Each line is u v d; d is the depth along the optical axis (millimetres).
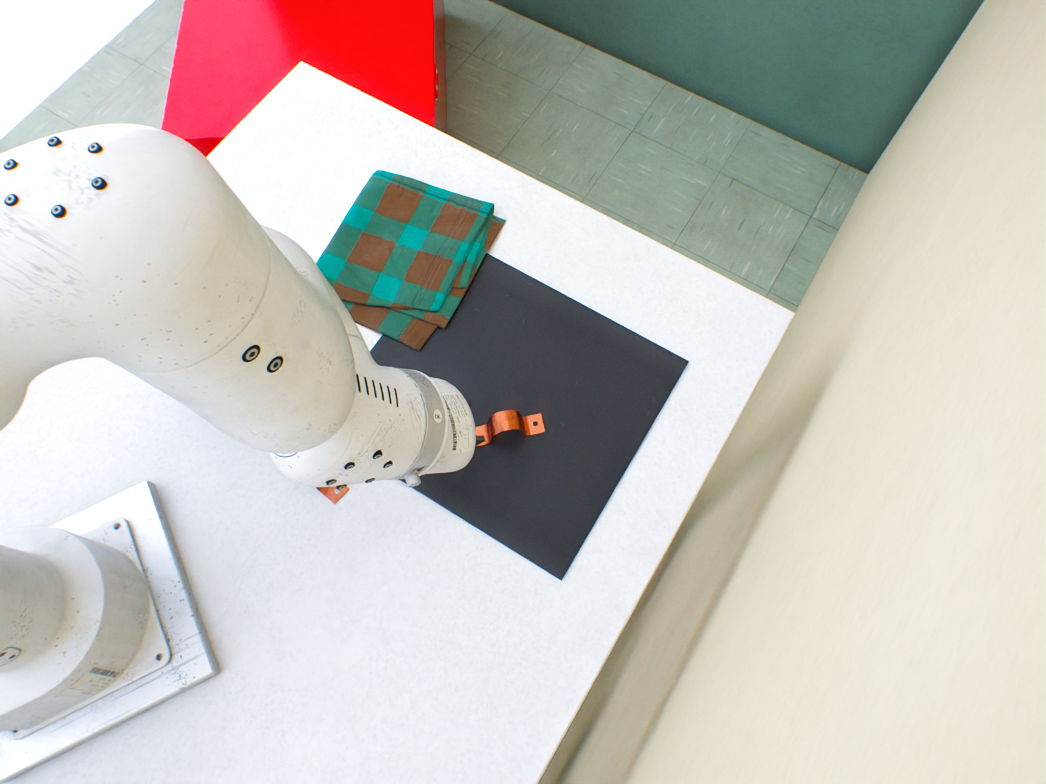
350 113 786
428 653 580
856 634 299
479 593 598
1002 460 259
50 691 488
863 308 731
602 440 645
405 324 684
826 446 549
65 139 230
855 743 247
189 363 270
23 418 653
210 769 548
